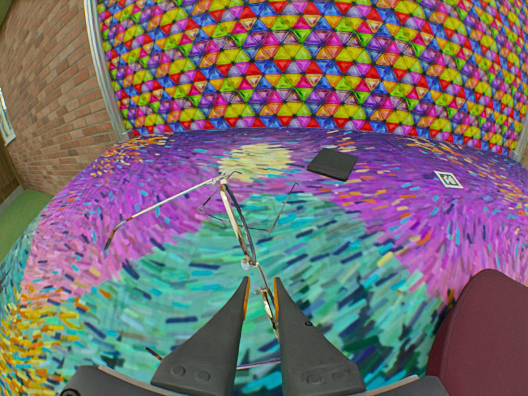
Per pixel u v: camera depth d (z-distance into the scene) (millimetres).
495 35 210
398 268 229
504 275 115
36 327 144
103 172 539
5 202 1854
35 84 863
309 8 402
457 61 352
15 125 1269
